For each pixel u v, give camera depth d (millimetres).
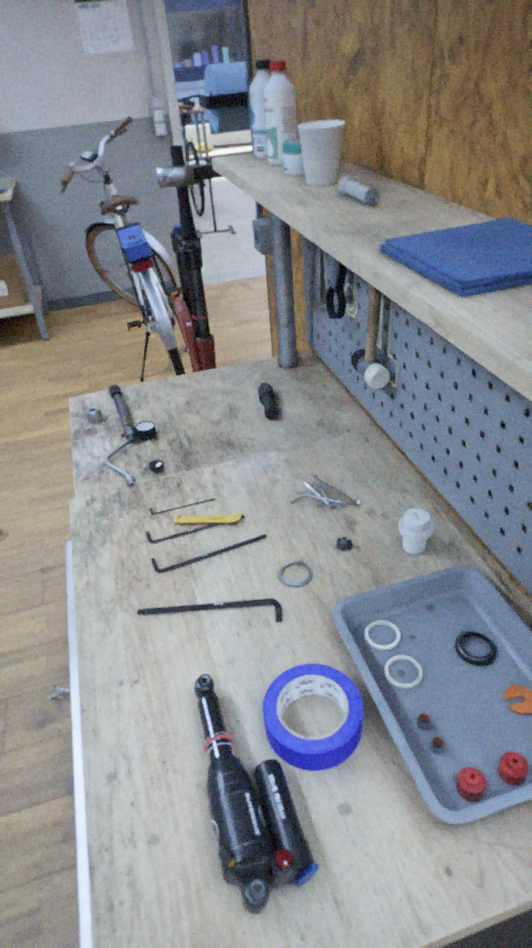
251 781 662
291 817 600
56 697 1796
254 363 1488
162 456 1187
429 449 992
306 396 1338
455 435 900
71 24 3582
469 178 757
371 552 933
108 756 696
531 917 607
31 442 2982
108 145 3975
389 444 1165
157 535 999
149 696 756
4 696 1820
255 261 5055
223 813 591
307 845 583
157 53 3781
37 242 4168
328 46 1051
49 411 3223
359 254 646
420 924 547
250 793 611
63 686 1834
